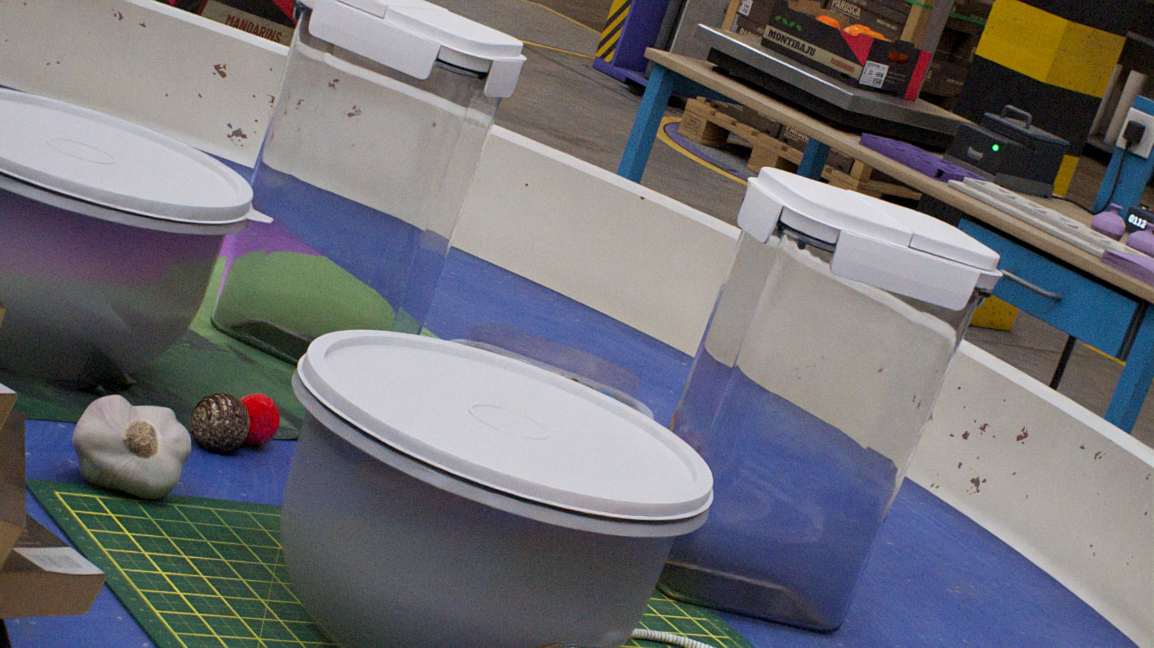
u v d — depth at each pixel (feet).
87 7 8.111
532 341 7.120
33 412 5.084
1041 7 24.750
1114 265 14.484
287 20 12.407
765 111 16.539
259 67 8.144
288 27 12.427
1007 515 6.771
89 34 8.112
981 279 5.190
